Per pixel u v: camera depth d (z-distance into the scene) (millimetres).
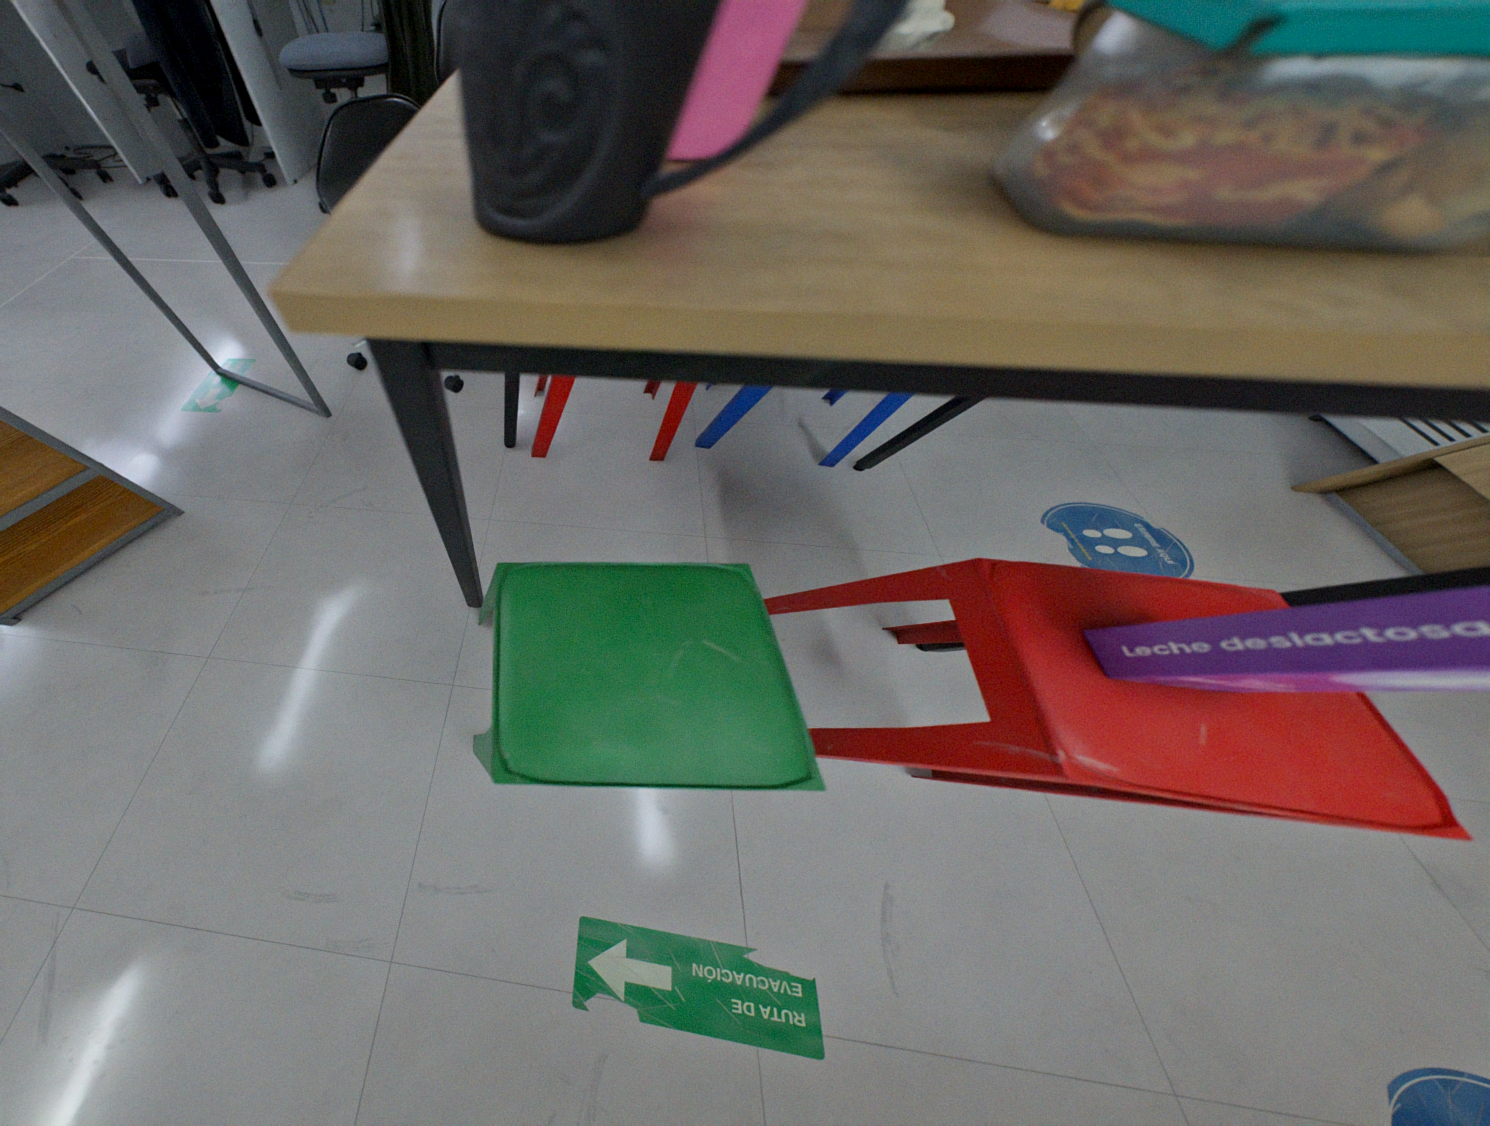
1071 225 179
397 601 869
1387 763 310
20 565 866
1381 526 883
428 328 176
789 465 1036
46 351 1370
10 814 686
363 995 565
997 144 229
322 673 794
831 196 200
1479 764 672
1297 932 575
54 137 2346
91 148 2421
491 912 607
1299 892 596
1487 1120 487
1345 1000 540
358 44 1391
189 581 906
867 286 158
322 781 700
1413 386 177
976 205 191
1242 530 908
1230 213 161
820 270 165
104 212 1941
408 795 686
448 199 209
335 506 1004
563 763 323
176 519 995
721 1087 515
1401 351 141
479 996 562
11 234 1842
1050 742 328
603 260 173
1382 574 846
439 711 753
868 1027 538
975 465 1021
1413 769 308
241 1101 519
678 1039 537
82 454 758
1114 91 171
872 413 869
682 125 211
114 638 842
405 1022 551
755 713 338
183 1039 548
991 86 274
